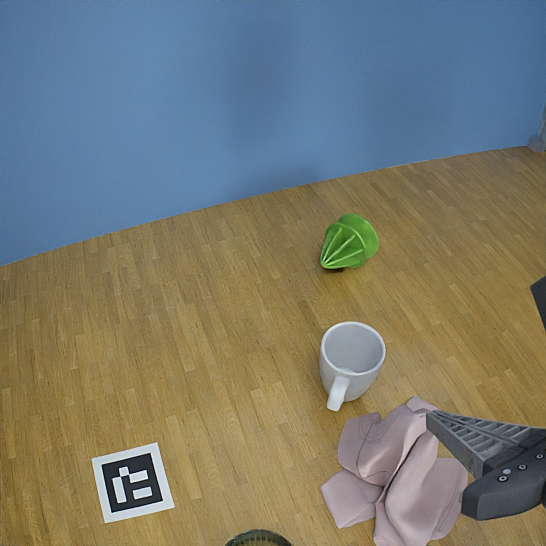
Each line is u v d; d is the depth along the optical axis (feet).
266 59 2.394
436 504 1.656
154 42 2.084
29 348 2.260
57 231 2.693
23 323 2.373
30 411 2.008
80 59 1.985
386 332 2.346
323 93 2.697
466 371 2.175
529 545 1.510
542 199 3.189
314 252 2.742
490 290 2.539
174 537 1.650
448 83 2.949
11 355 2.225
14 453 1.847
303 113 2.759
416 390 2.113
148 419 2.015
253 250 2.753
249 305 2.470
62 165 2.390
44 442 1.904
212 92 2.435
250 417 2.032
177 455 1.901
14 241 2.600
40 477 1.782
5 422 1.954
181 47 2.163
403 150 3.297
